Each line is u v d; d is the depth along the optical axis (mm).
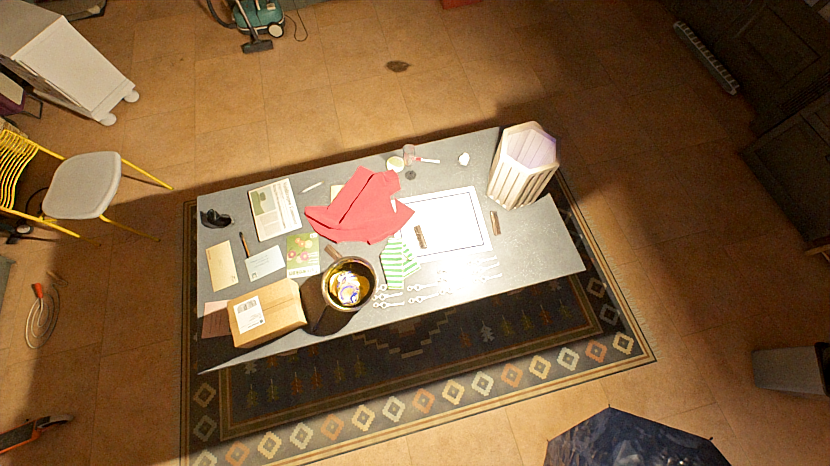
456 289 1406
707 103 2717
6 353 2117
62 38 2338
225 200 1607
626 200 2401
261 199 1594
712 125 2632
